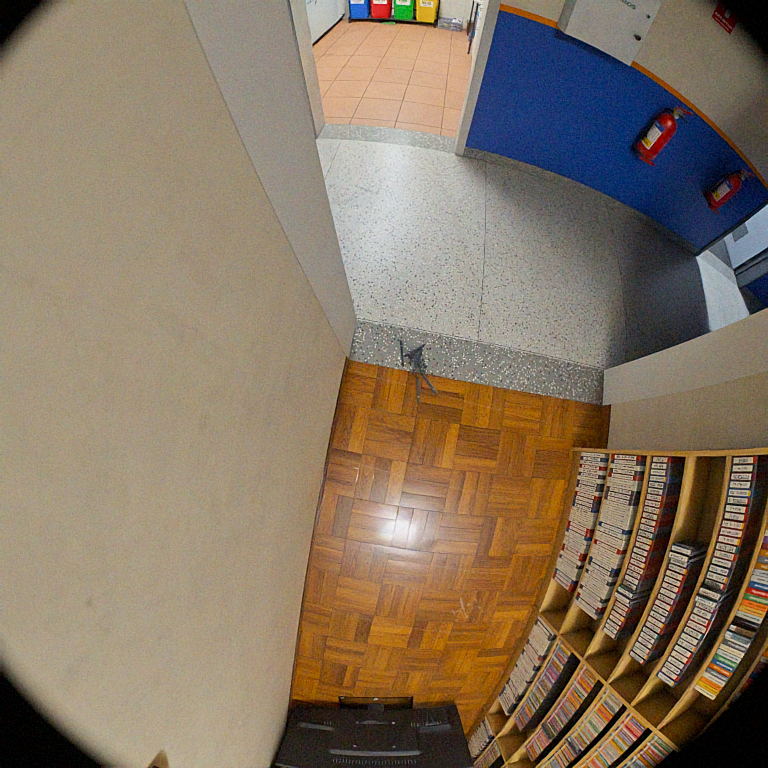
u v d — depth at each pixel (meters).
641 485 0.817
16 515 0.074
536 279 1.555
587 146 1.314
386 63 2.088
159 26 0.087
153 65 0.111
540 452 1.361
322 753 0.573
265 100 0.283
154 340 0.233
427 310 1.516
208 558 0.350
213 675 0.297
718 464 0.546
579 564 0.972
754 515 0.281
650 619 0.456
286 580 0.833
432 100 1.916
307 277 0.649
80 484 0.143
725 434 0.549
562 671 0.686
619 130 1.083
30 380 0.101
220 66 0.180
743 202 0.854
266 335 0.498
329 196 1.676
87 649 0.085
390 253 1.585
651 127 0.886
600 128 1.142
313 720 0.836
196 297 0.288
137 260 0.190
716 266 1.637
